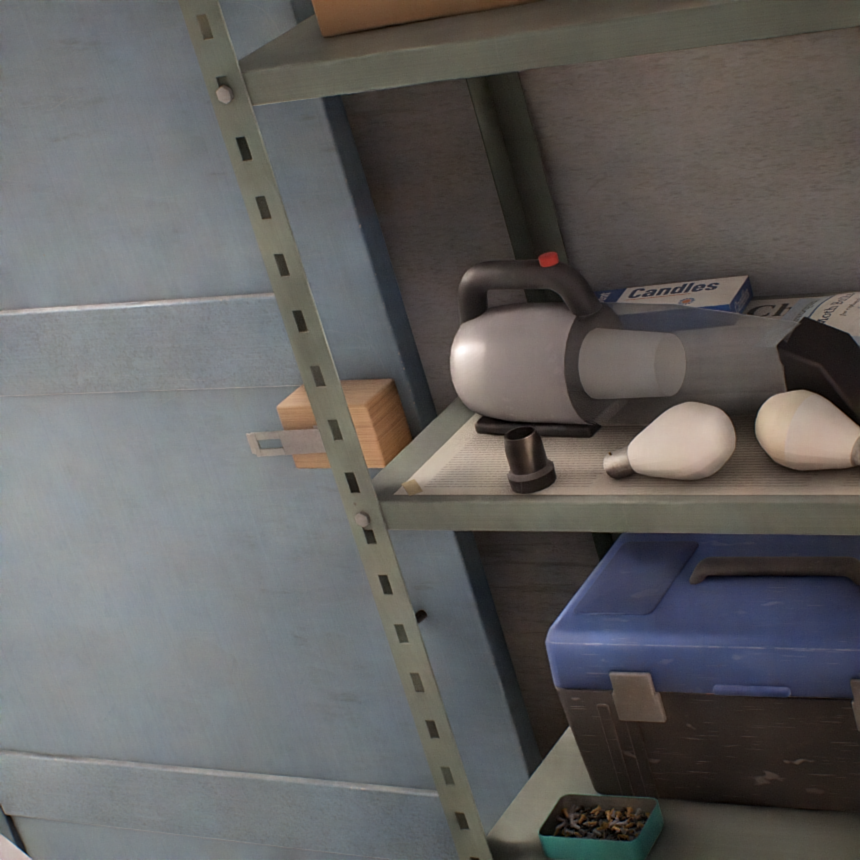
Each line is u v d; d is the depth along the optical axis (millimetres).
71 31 2010
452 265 2103
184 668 2379
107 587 2377
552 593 2247
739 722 1812
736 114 1868
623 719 1863
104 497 2307
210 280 2076
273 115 1927
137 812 2538
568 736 2046
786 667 1761
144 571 2333
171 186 2042
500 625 2133
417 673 1842
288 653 2280
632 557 1956
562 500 1645
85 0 1984
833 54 1796
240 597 2276
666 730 1856
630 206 1968
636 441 1621
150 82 1992
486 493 1695
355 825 2350
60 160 2098
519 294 2079
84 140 2069
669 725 1851
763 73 1836
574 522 1646
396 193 2095
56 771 2579
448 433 1831
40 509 2370
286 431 2016
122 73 2004
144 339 2148
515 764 2176
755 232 1915
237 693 2354
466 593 2095
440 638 2143
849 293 1807
